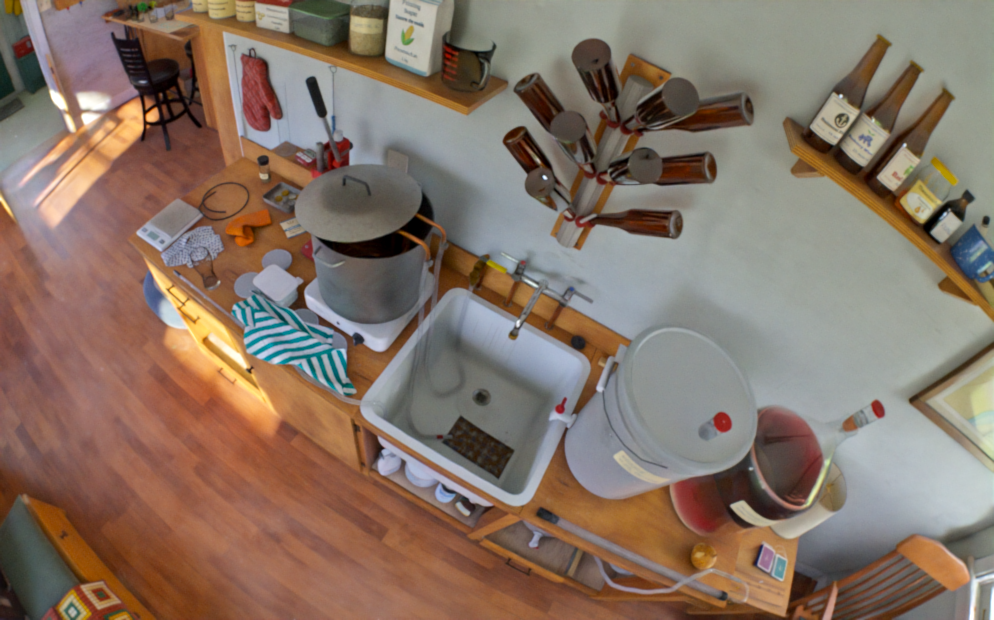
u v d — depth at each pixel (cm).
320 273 103.0
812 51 54.0
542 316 135.8
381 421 105.8
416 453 102.9
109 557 123.5
